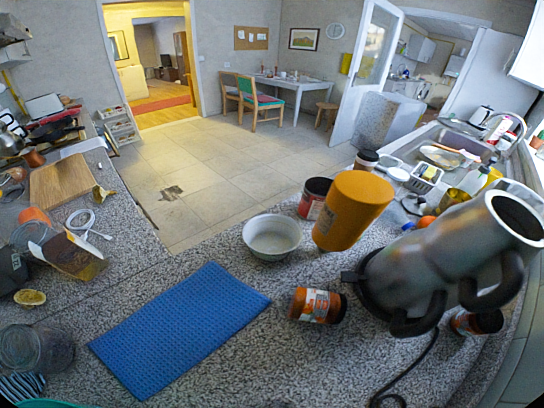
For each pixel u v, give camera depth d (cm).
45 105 107.2
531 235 16.0
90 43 146.0
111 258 37.5
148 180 187.0
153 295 32.6
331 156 234.7
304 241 44.3
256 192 180.6
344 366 24.4
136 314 28.9
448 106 148.5
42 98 102.6
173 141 249.1
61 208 46.8
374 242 44.5
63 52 134.6
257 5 216.5
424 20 267.9
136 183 182.8
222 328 28.9
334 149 248.5
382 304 29.9
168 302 31.5
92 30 136.3
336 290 35.6
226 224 151.7
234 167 208.4
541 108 80.2
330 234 30.8
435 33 357.8
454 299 20.7
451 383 19.1
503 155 78.9
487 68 105.2
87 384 17.3
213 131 273.9
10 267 29.0
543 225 14.8
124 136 244.7
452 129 115.0
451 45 353.7
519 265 11.9
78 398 14.7
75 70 157.3
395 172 53.1
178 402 18.3
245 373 23.5
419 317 29.3
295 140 261.3
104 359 21.5
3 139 55.2
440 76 429.9
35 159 60.1
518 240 13.4
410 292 24.3
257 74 292.4
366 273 35.1
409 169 69.6
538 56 55.4
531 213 16.7
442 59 395.4
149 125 291.0
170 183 184.9
